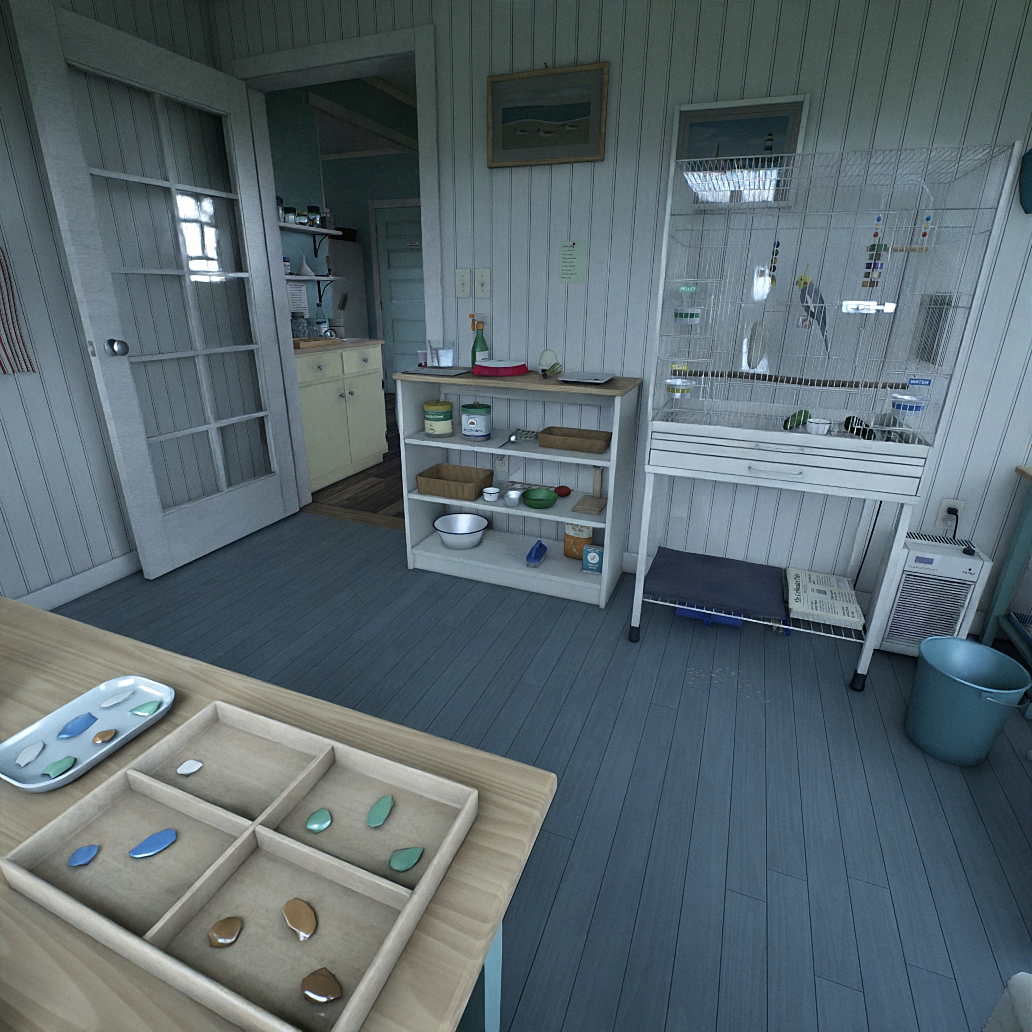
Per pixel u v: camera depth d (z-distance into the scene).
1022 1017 0.463
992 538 1.997
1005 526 1.970
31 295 1.981
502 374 2.204
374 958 0.355
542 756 1.527
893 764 1.510
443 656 1.943
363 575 2.490
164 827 0.465
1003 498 1.945
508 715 1.675
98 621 2.109
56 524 2.171
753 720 1.666
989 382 1.853
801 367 2.043
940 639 1.606
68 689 0.631
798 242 1.921
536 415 2.481
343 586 2.394
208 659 1.904
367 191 6.196
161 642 1.991
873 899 1.164
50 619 0.765
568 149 2.078
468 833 0.471
